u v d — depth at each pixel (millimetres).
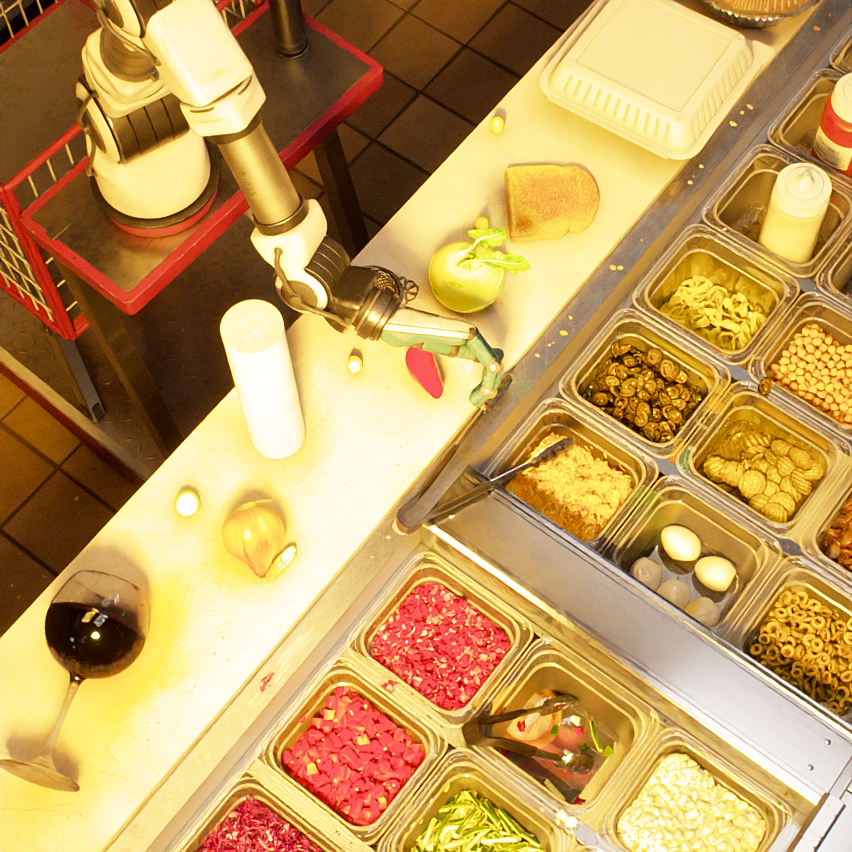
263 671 1754
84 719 1718
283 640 1771
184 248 2085
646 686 1743
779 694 1729
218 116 1583
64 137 2125
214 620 1768
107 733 1710
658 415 2002
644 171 2044
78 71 2670
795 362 2023
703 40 2046
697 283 2141
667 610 1776
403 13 3396
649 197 2025
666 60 2032
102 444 2757
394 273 1940
